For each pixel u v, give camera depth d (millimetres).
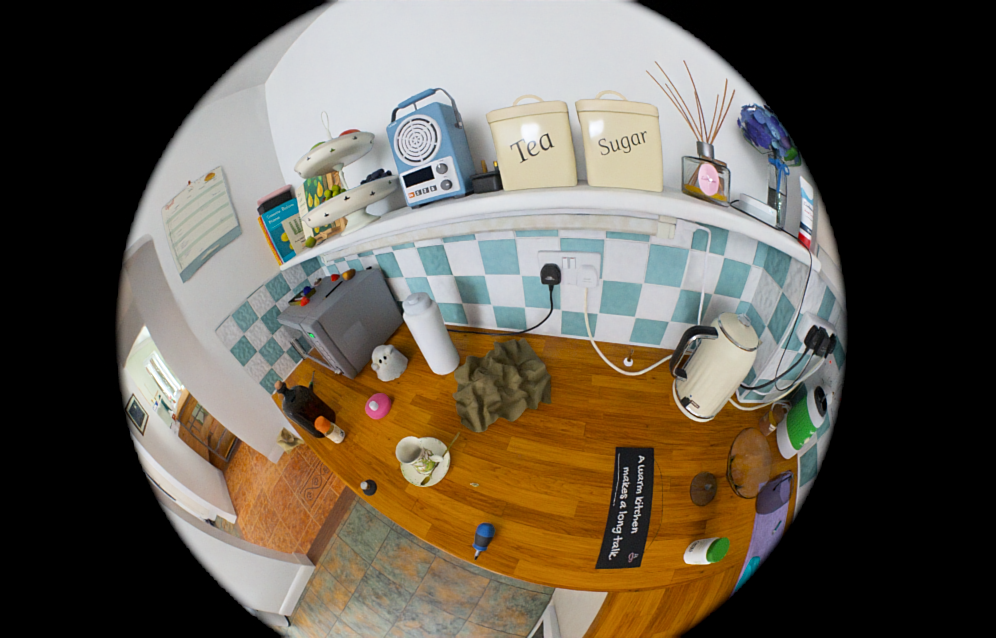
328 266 869
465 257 580
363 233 396
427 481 381
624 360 503
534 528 284
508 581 623
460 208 295
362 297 661
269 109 293
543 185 266
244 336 574
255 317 619
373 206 569
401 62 225
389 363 623
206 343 402
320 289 739
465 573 688
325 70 212
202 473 642
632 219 237
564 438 407
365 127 381
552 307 551
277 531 749
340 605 388
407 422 515
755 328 258
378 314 732
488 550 265
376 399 561
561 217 282
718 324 255
